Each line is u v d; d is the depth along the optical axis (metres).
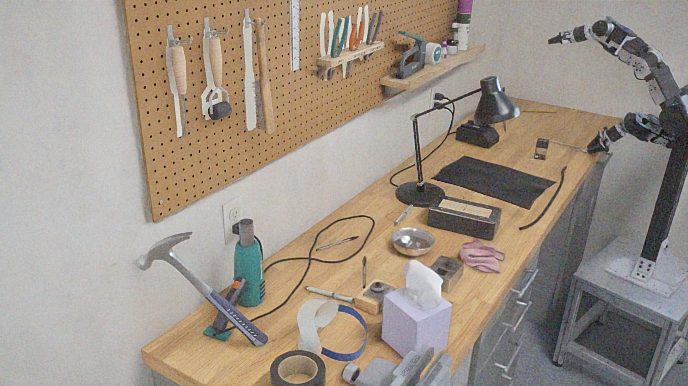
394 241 1.775
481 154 2.408
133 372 1.392
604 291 2.358
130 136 1.204
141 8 1.118
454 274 1.589
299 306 1.516
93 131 1.127
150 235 1.322
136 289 1.330
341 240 1.802
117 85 1.145
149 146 1.223
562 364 2.629
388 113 2.147
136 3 1.106
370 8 1.809
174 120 1.262
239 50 1.373
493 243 1.808
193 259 1.465
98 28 1.078
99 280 1.234
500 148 2.468
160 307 1.411
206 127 1.349
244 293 1.485
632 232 3.028
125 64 1.148
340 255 1.729
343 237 1.817
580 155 2.424
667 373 2.448
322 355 1.361
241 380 1.287
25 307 1.104
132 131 1.205
